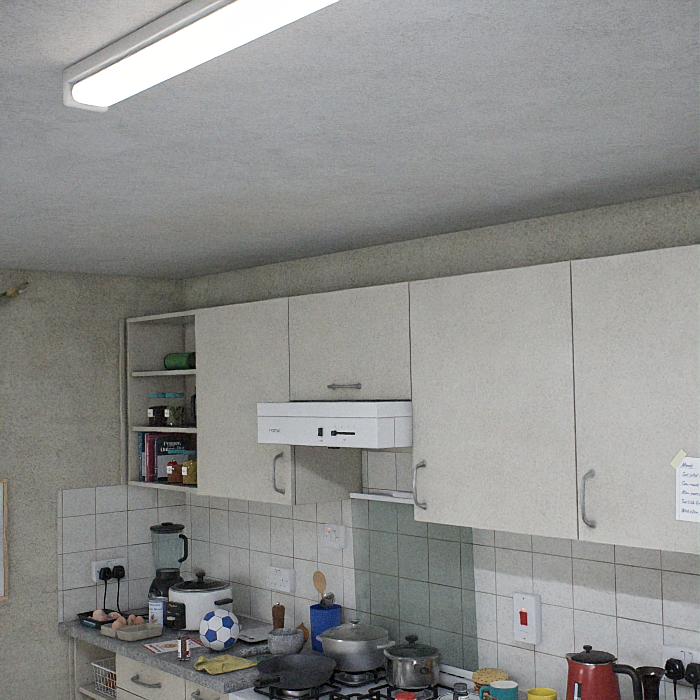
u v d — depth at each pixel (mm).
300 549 4036
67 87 1616
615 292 2563
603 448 2586
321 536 3938
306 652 3699
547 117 1974
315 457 3626
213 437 3920
